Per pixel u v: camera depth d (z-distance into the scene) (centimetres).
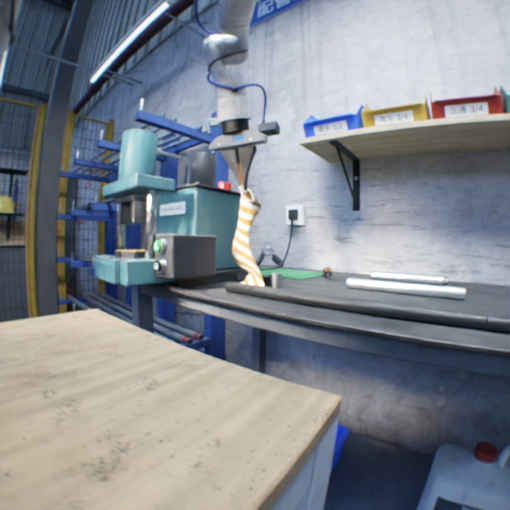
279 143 127.6
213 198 69.6
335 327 36.9
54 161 195.5
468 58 74.6
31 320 27.0
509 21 62.8
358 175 104.6
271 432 13.2
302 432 13.2
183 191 68.1
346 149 92.6
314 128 89.9
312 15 112.5
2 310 185.8
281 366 129.5
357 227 106.2
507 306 43.6
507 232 72.8
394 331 32.9
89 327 27.5
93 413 13.1
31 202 196.4
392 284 60.4
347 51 103.6
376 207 101.1
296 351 124.3
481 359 27.9
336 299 44.4
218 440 12.3
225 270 74.0
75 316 30.9
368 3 95.0
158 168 192.7
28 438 9.8
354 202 104.2
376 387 101.0
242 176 62.2
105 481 8.6
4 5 10.8
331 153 99.6
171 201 71.5
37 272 193.8
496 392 73.2
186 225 67.4
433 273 88.7
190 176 78.8
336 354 112.1
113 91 259.3
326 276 86.8
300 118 120.0
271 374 133.3
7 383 13.9
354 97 103.7
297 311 43.8
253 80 136.6
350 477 75.6
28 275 198.6
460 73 77.3
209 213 68.9
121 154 58.5
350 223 107.9
